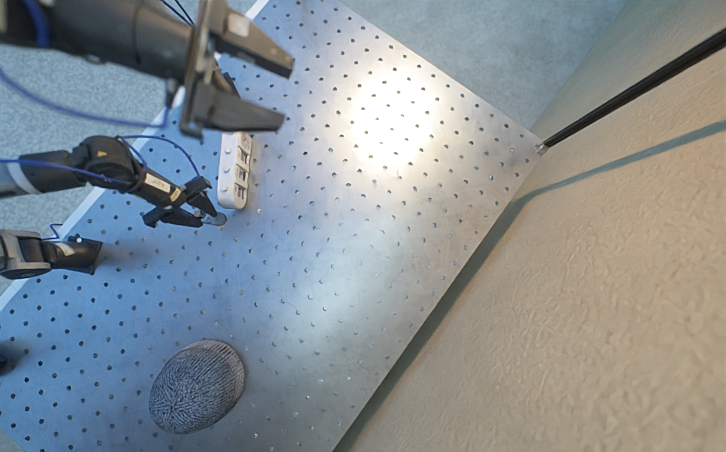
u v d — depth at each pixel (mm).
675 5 888
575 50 1546
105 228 692
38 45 212
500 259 733
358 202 697
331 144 713
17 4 190
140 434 641
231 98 260
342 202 697
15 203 1639
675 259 329
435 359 669
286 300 672
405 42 1554
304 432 641
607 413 282
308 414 645
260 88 729
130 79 1718
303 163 708
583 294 413
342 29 746
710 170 370
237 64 737
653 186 439
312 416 644
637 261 372
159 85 1713
